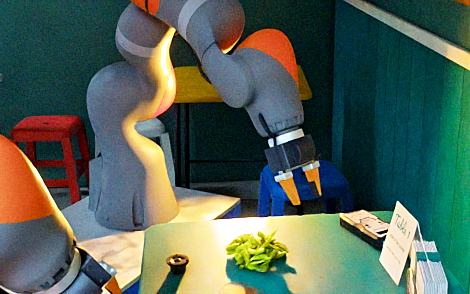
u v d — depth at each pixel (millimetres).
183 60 3557
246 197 3558
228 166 3753
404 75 2315
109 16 3468
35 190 720
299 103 1323
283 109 1298
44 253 746
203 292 1267
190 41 1417
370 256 1388
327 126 3709
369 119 2839
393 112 2468
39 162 3560
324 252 1408
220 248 1435
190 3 1398
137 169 1846
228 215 2011
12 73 3535
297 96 1322
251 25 3518
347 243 1445
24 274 745
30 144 3508
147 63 1695
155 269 1355
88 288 815
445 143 1939
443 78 1937
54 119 3412
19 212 696
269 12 3502
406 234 1275
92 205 1988
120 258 1712
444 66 1926
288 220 1561
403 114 2343
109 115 1784
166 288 1284
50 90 3572
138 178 1853
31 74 3541
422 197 2168
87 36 3494
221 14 1370
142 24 1619
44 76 3547
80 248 843
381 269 1336
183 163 3734
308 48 3570
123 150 1824
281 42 1317
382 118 2626
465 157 1793
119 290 903
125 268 1662
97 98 1780
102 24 3479
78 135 3484
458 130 1837
